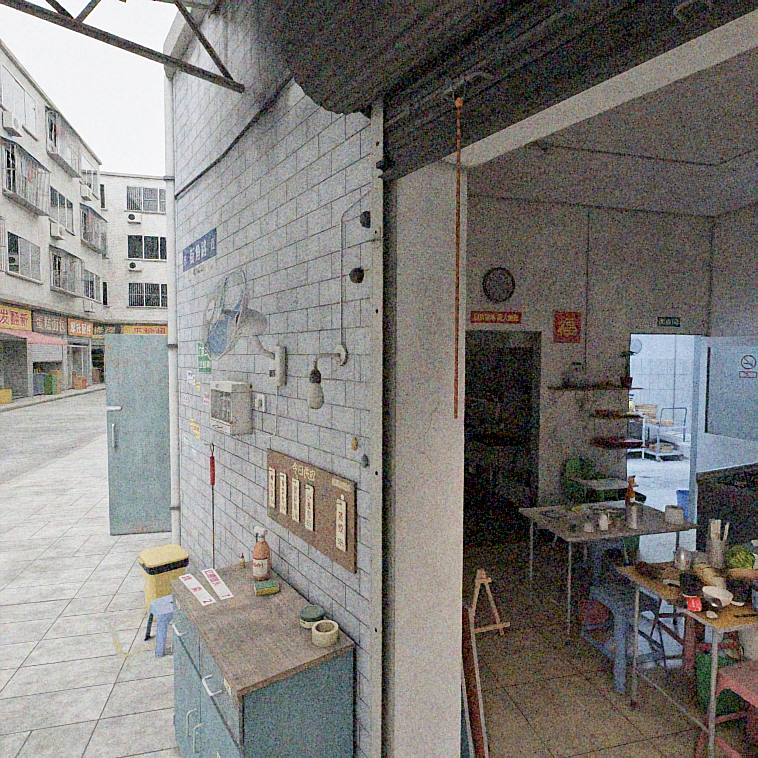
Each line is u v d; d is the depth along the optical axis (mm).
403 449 1608
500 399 7117
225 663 1645
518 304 4597
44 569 4177
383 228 1581
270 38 2270
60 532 5046
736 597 2186
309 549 2089
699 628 3177
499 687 2709
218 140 2910
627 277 4873
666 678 2790
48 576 4045
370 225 1644
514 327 4599
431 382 1668
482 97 1189
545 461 4750
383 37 1122
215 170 2969
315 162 1957
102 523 5320
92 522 5350
